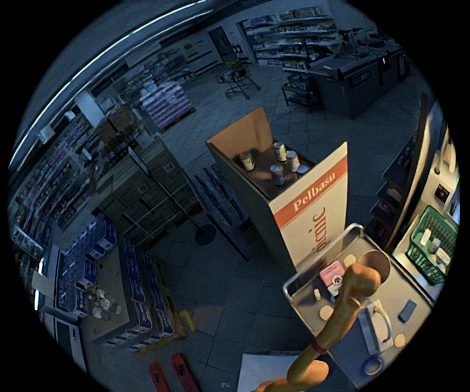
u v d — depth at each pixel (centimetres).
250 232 193.2
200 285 211.3
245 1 418.8
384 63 241.2
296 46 398.1
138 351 163.0
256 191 69.5
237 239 210.1
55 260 267.0
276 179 99.3
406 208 111.0
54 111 469.6
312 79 303.2
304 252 99.5
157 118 518.0
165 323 164.8
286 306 163.1
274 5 362.9
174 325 174.4
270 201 64.5
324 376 35.0
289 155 99.1
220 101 528.2
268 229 103.8
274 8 374.2
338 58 252.4
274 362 85.5
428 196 81.0
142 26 254.8
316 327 76.0
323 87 279.9
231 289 195.3
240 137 114.2
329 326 39.2
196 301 200.1
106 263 176.2
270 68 572.8
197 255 238.9
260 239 219.5
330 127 286.1
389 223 123.3
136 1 164.2
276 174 96.6
